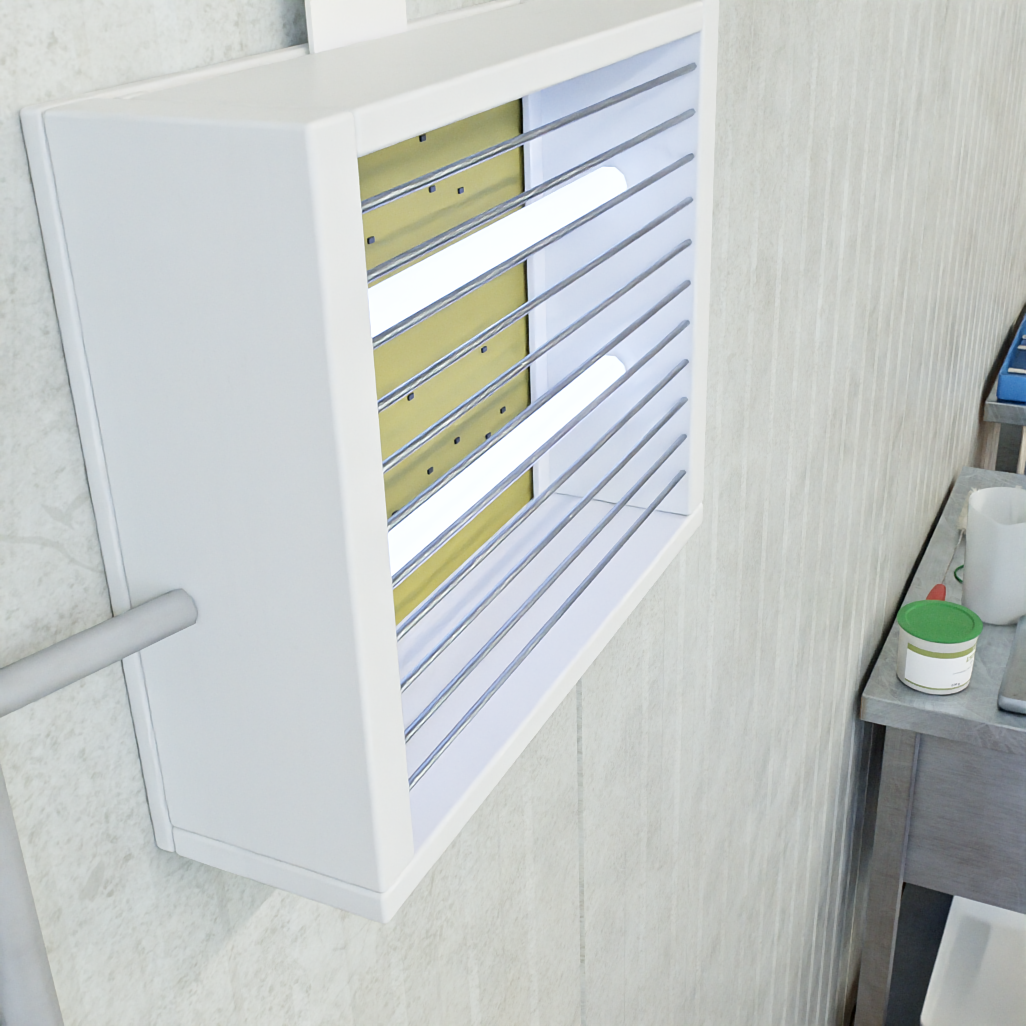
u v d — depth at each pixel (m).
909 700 1.715
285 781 0.404
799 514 1.273
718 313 0.931
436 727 0.485
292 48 0.435
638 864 0.977
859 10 1.154
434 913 0.665
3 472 0.363
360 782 0.389
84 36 0.363
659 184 0.570
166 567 0.389
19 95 0.344
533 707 0.494
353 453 0.347
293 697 0.387
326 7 0.437
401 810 0.406
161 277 0.345
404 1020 0.651
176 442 0.366
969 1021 2.077
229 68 0.405
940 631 1.705
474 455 0.419
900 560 1.935
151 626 0.378
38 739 0.392
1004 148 2.241
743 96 0.894
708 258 0.589
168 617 0.382
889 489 1.725
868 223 1.340
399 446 0.528
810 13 1.017
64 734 0.401
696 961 1.193
